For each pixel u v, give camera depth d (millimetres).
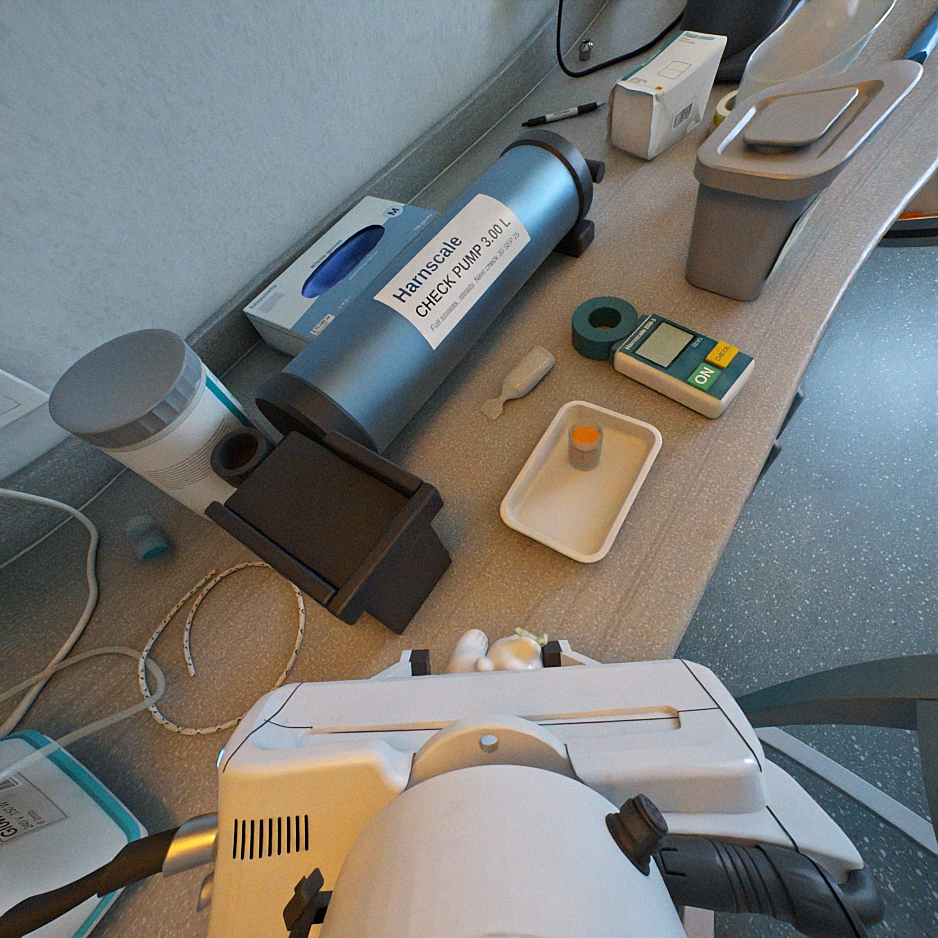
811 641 1147
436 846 103
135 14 454
